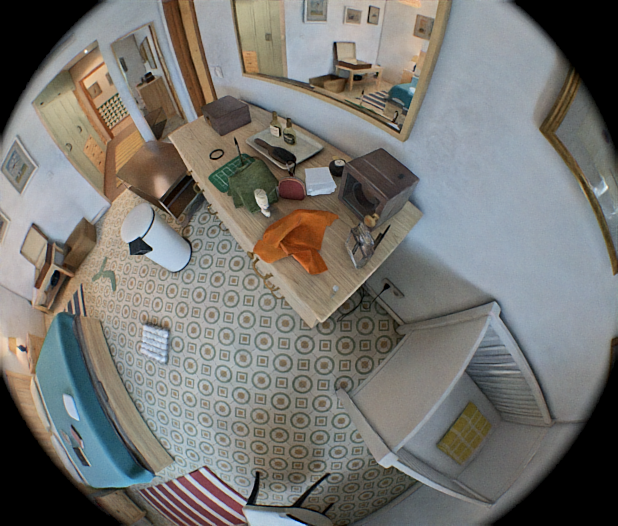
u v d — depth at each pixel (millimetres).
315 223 561
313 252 533
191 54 1088
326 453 943
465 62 184
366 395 823
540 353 335
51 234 1099
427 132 406
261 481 809
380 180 446
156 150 1550
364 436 489
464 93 248
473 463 468
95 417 488
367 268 517
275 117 658
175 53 987
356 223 571
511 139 224
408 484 718
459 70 212
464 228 497
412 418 422
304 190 557
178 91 1544
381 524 399
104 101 2316
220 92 1070
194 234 1629
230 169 665
